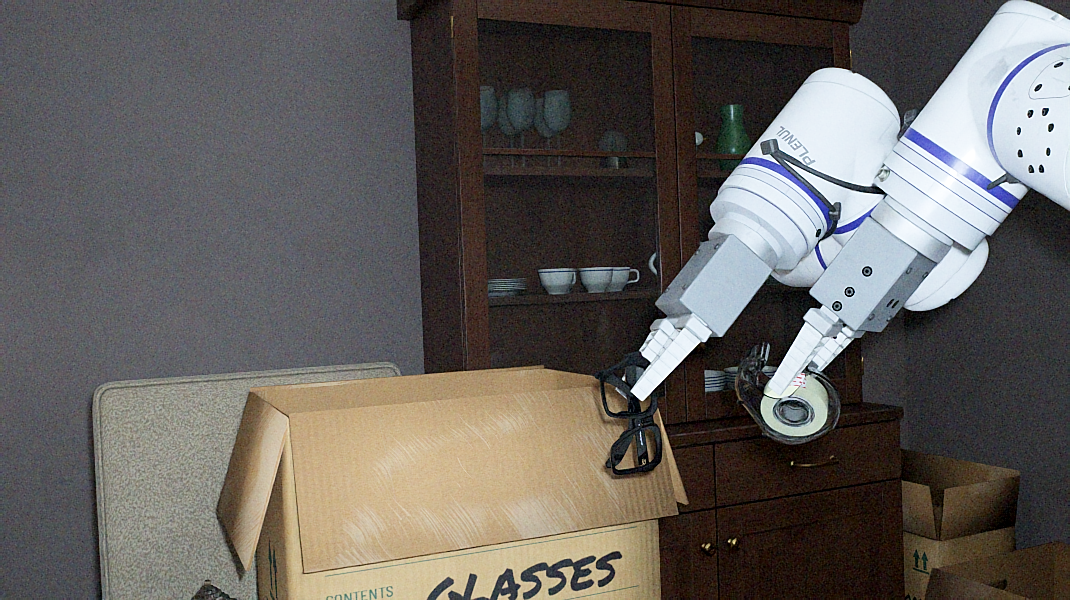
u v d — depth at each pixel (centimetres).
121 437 132.9
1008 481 261.2
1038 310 268.7
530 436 100.5
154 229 221.4
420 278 247.8
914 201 70.6
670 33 237.1
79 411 214.7
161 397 136.0
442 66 221.6
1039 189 62.1
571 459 101.5
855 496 245.7
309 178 236.2
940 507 290.0
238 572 137.3
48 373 212.2
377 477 93.1
